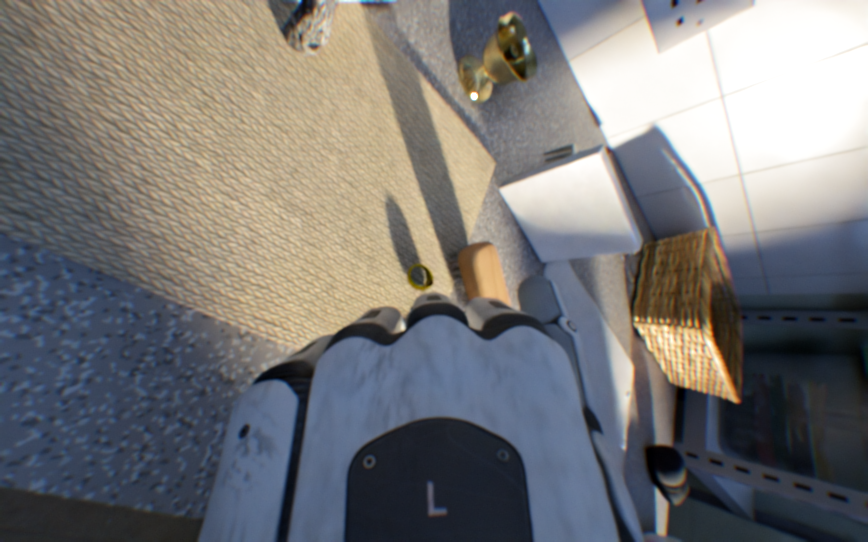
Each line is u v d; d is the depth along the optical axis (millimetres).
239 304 178
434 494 50
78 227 141
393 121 256
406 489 51
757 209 553
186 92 170
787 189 507
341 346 74
